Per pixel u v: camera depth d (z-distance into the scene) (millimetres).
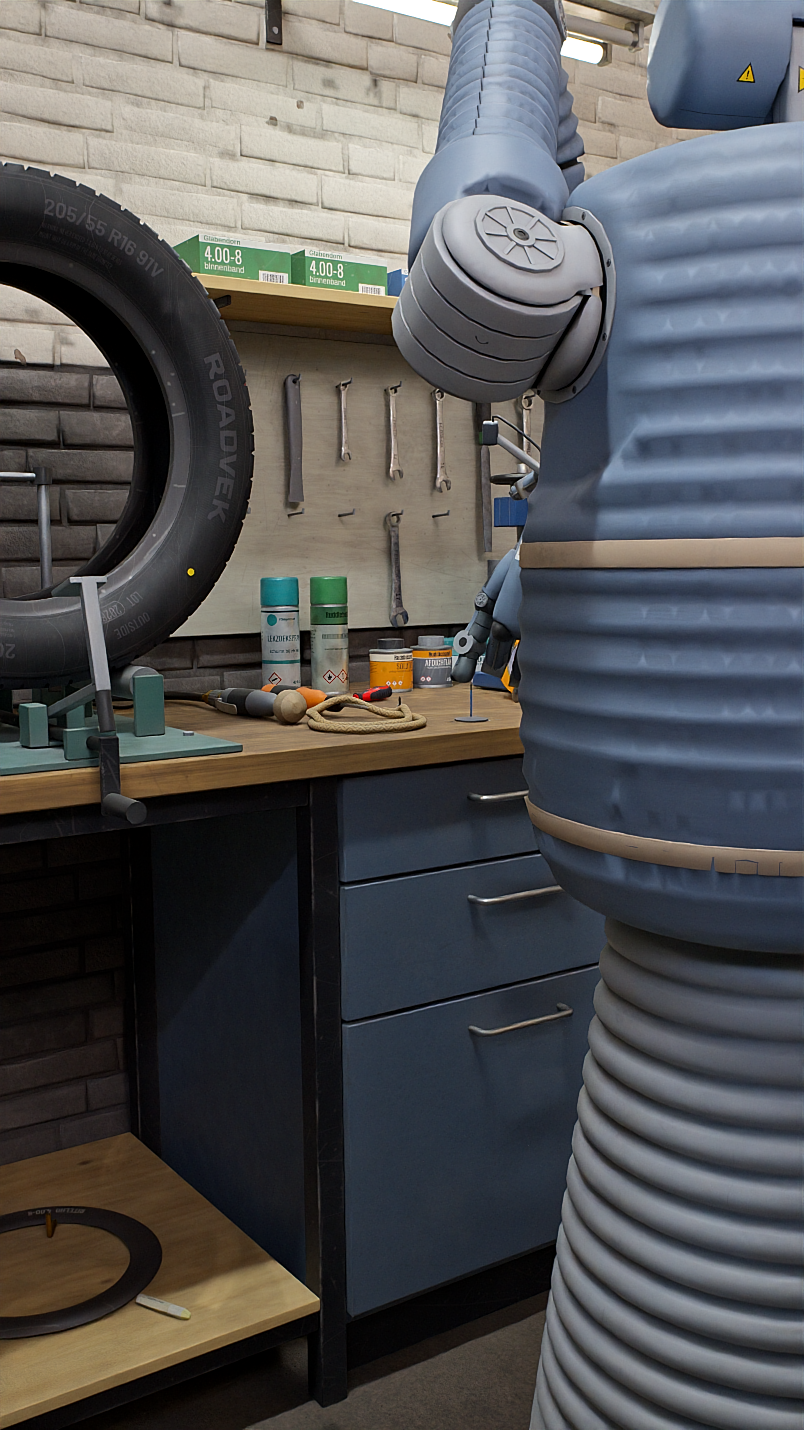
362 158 2428
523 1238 1959
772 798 958
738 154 938
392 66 2446
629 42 2300
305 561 2420
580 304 1029
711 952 1078
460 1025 1856
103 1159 2199
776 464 922
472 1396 1821
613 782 1027
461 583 2619
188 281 1704
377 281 2262
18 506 2138
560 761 1082
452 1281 1917
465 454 2596
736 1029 1056
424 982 1814
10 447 2130
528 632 1109
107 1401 1623
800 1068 1040
